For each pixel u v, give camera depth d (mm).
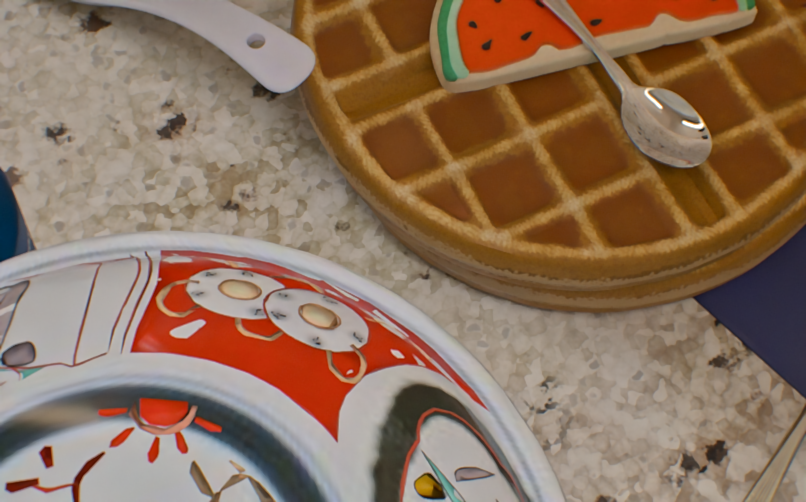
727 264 457
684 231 437
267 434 250
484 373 286
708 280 459
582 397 456
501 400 284
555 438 449
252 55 458
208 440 248
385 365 268
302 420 253
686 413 455
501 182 445
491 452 270
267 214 479
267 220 478
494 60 454
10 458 246
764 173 449
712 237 437
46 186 480
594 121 455
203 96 497
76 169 483
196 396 253
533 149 448
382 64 460
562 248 433
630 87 454
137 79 499
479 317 466
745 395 458
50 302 270
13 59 500
